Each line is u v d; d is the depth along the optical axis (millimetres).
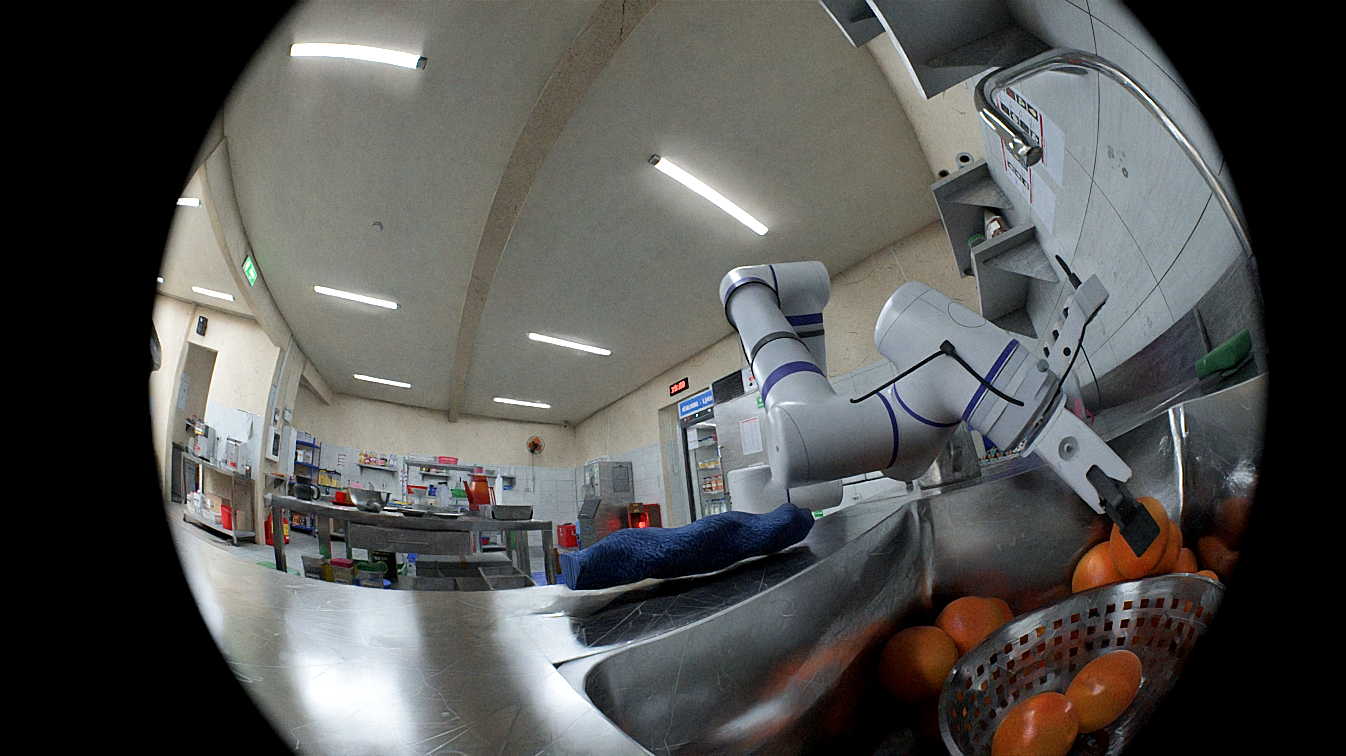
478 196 1740
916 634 186
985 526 288
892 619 242
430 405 5239
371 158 1080
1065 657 105
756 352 518
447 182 1540
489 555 1713
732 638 123
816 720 133
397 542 708
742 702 110
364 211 1395
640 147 1720
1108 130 147
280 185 677
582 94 1146
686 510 4876
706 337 4290
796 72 1303
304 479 572
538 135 1295
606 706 73
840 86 1369
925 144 1556
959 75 333
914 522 347
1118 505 101
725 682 110
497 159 1533
